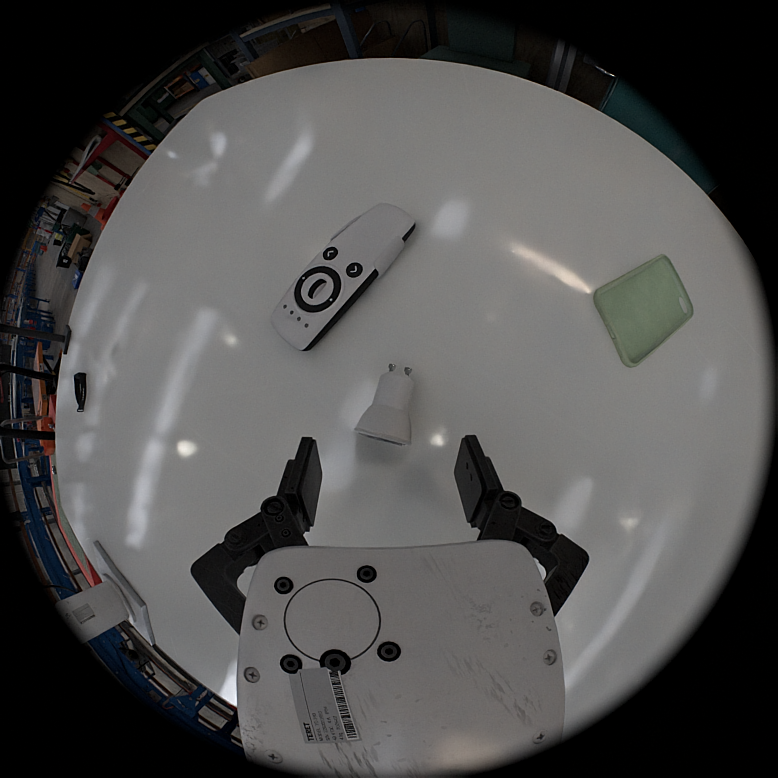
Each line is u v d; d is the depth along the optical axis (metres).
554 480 0.171
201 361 0.225
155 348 0.241
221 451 0.218
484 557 0.075
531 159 0.178
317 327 0.185
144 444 0.241
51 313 1.869
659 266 0.152
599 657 0.138
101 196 1.204
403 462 0.191
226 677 0.223
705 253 0.132
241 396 0.215
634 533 0.152
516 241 0.181
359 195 0.204
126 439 0.250
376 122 0.207
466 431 0.184
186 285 0.235
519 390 0.179
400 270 0.196
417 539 0.187
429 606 0.060
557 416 0.173
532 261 0.179
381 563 0.075
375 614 0.058
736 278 0.113
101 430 0.268
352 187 0.206
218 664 0.225
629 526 0.154
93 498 0.281
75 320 0.318
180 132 0.295
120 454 0.254
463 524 0.182
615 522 0.158
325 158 0.213
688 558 0.126
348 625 0.055
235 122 0.252
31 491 0.894
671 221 0.144
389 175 0.201
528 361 0.178
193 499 0.224
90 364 0.283
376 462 0.194
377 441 0.194
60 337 0.299
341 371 0.200
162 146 0.305
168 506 0.232
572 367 0.172
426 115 0.197
